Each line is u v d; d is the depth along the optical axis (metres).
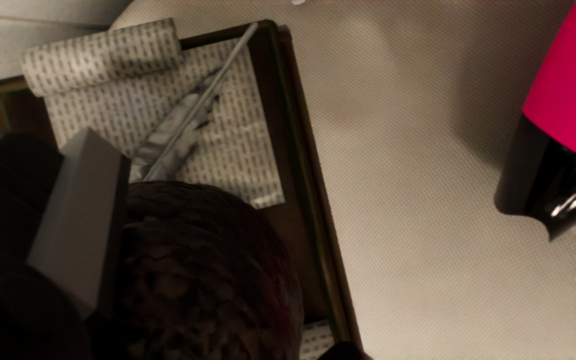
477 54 0.291
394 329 0.324
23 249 0.060
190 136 0.140
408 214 0.312
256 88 0.143
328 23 0.307
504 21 0.286
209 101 0.140
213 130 0.143
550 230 0.249
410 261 0.316
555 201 0.244
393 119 0.306
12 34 0.368
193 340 0.072
